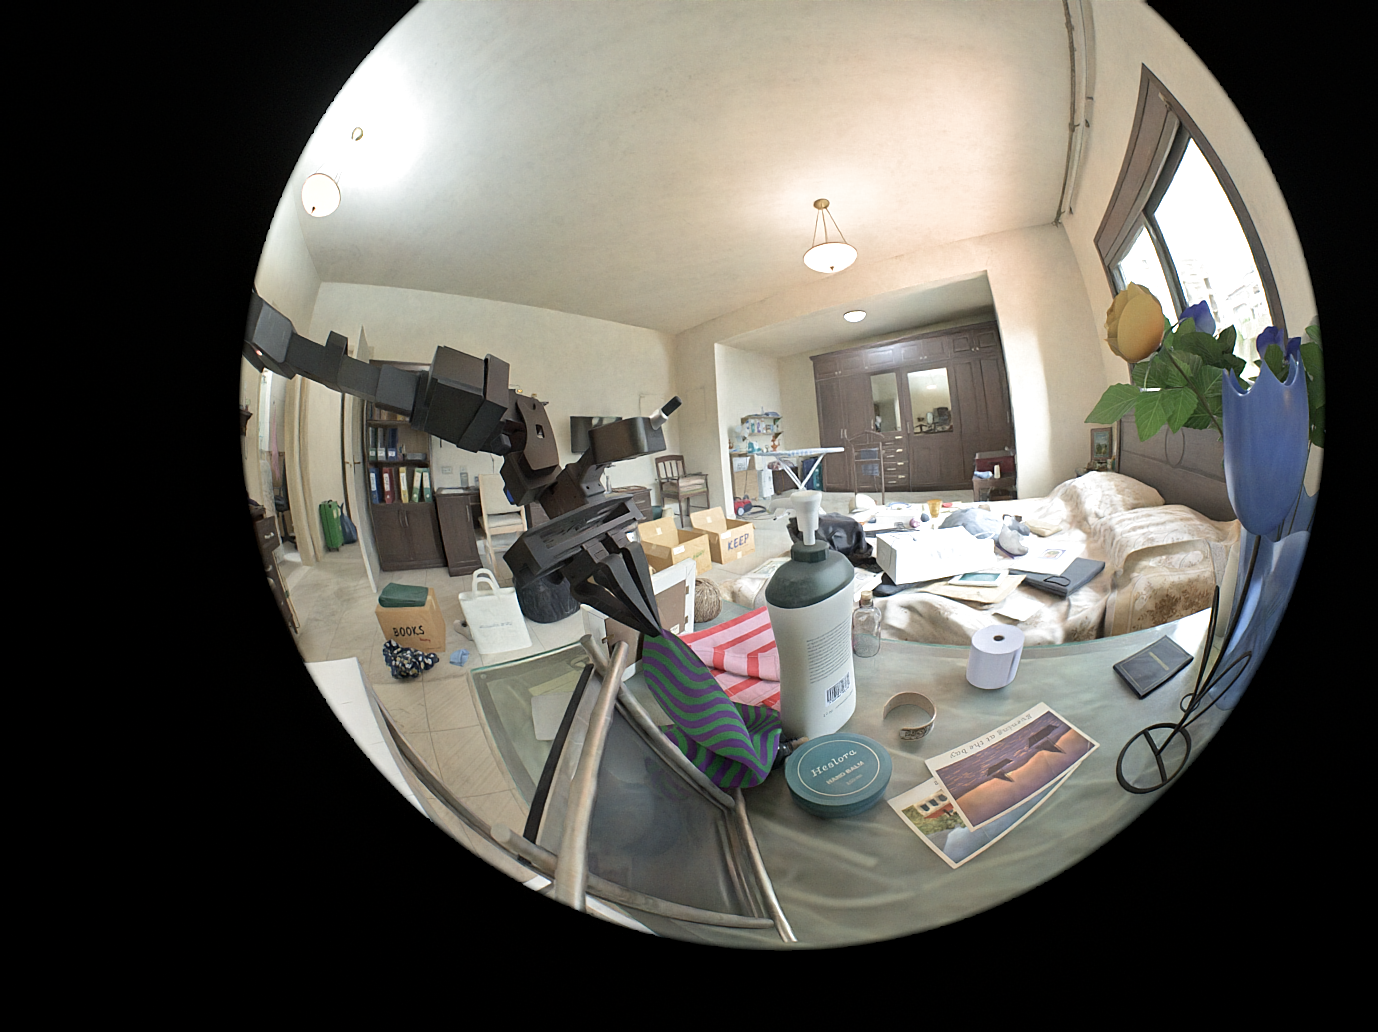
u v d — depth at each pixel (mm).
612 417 3845
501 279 2421
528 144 1126
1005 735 158
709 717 185
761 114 1370
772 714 250
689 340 4876
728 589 1187
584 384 3758
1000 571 923
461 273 2043
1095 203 1303
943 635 727
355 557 1013
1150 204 719
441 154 802
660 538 2649
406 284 1718
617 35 676
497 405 187
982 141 1434
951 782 126
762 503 5449
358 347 1005
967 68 903
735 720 193
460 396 160
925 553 1034
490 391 184
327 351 57
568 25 509
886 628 828
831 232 2681
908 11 638
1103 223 1297
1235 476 52
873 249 2989
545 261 2394
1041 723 150
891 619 837
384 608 559
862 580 1023
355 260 922
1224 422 68
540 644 1200
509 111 834
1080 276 2051
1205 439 526
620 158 1513
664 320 4432
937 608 784
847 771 153
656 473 4527
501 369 203
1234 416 56
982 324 4403
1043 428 2311
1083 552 884
